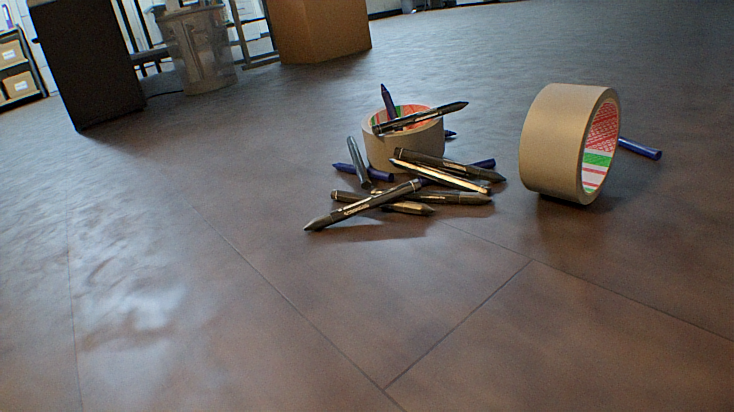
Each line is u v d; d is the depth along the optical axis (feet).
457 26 6.902
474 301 0.820
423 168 1.307
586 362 0.638
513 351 0.690
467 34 5.444
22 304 1.086
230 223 1.341
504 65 3.019
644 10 5.874
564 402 0.582
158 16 16.531
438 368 0.688
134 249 1.289
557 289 0.806
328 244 1.116
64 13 3.419
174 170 2.003
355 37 5.466
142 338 0.880
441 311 0.811
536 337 0.708
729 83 1.872
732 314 0.642
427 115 1.411
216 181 1.741
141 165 2.213
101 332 0.920
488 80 2.629
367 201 1.182
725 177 1.061
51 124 5.206
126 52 3.900
